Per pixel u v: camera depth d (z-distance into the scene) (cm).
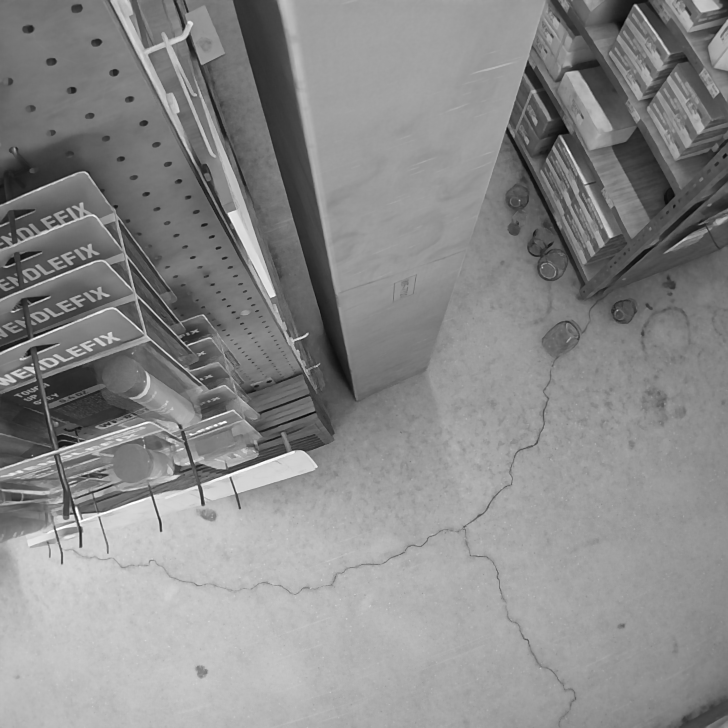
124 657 190.7
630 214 170.2
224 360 62.9
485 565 197.6
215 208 49.1
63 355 31.7
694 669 188.5
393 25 48.2
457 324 214.1
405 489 202.8
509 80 63.1
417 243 98.4
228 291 64.2
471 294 216.3
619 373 210.5
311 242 110.0
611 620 193.1
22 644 190.7
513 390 209.4
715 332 213.6
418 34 50.6
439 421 207.3
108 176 37.2
